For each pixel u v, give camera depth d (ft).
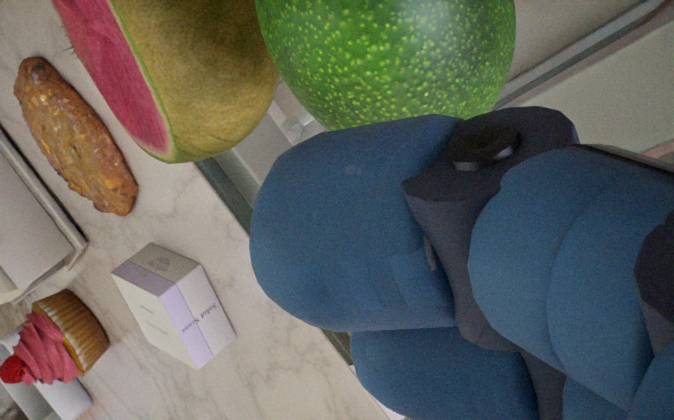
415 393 0.255
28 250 1.968
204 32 0.856
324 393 1.559
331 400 1.555
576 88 0.943
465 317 0.211
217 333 1.660
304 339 1.488
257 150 1.378
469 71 0.671
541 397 0.240
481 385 0.245
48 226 1.997
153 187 1.568
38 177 2.003
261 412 1.844
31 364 2.268
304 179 0.222
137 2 0.833
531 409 0.244
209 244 1.537
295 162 0.228
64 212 2.010
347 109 0.685
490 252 0.185
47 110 1.611
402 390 0.256
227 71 0.873
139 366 2.300
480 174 0.197
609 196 0.168
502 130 0.206
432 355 0.249
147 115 0.975
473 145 0.206
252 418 1.906
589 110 0.948
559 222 0.172
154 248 1.702
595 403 0.216
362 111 0.681
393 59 0.650
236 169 1.394
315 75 0.676
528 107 0.215
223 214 1.432
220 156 1.406
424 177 0.205
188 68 0.856
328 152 0.224
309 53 0.668
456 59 0.661
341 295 0.220
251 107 0.908
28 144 1.924
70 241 2.004
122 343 2.288
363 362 0.262
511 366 0.239
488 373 0.242
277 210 0.223
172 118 0.878
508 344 0.207
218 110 0.886
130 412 2.676
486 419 0.252
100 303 2.221
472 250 0.191
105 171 1.588
